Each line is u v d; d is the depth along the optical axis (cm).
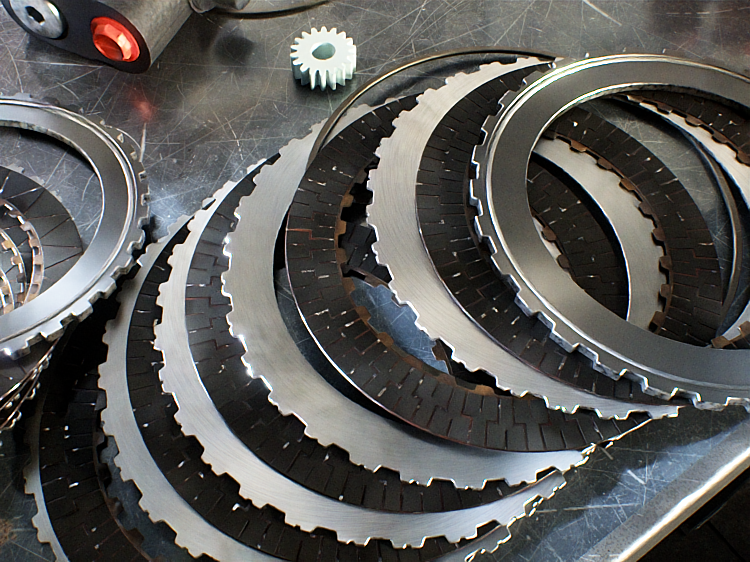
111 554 40.5
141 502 40.9
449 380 42.9
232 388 43.4
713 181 51.5
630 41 57.2
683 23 58.0
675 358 43.0
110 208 48.5
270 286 46.2
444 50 55.8
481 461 41.5
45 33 56.1
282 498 40.7
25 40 57.6
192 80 55.8
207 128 53.8
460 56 56.7
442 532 40.1
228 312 45.6
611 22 58.1
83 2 52.3
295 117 54.2
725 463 43.0
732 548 129.8
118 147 51.7
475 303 44.8
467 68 56.1
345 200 48.7
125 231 47.4
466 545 40.1
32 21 55.6
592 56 54.6
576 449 41.9
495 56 56.6
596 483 42.5
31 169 52.3
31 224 48.4
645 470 42.8
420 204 48.0
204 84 55.6
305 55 54.7
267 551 39.6
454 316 44.5
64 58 56.8
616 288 47.1
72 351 45.8
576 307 44.3
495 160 49.4
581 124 52.7
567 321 43.7
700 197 51.0
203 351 44.4
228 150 52.9
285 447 41.8
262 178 50.0
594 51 54.8
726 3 59.0
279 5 59.1
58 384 44.8
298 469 41.3
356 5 59.1
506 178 48.7
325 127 51.8
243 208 48.8
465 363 43.0
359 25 58.1
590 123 52.8
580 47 57.0
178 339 44.9
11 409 41.9
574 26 58.0
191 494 40.9
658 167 51.2
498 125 50.9
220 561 39.5
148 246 49.2
